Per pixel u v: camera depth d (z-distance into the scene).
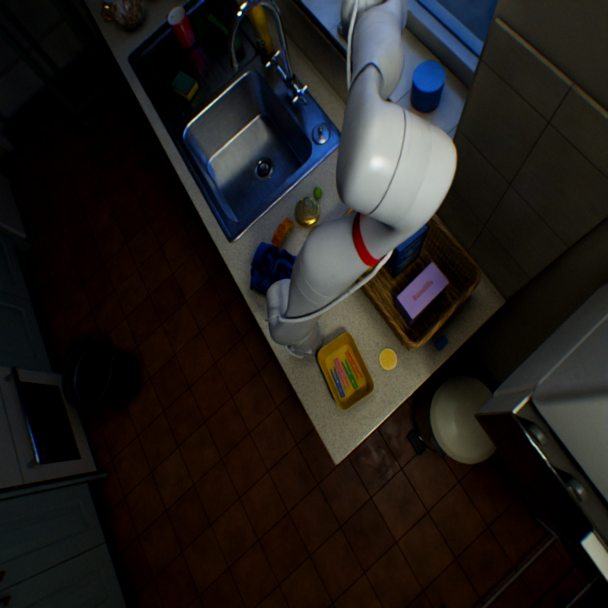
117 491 1.924
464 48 0.845
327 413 0.938
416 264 0.982
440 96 0.846
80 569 1.519
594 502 0.459
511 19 0.512
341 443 0.913
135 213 2.363
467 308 0.934
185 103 1.306
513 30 0.518
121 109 2.629
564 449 0.457
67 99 2.373
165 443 1.938
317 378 0.965
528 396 0.453
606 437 0.334
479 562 1.536
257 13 1.139
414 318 0.886
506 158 0.653
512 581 1.497
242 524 1.762
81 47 2.832
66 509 1.623
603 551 0.407
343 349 0.968
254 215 1.124
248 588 1.686
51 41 2.681
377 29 0.417
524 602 1.472
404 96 0.893
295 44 1.254
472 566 1.538
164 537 1.818
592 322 0.473
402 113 0.306
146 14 1.467
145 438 1.967
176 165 1.237
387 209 0.326
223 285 2.104
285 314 0.620
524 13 0.491
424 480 1.656
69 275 2.345
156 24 1.440
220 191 1.379
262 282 1.023
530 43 0.506
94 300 2.257
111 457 1.978
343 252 0.445
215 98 1.275
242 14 0.888
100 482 1.948
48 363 2.016
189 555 1.773
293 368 0.984
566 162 0.545
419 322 0.942
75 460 1.780
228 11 1.374
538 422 0.484
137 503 1.887
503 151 0.650
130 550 1.834
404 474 1.678
